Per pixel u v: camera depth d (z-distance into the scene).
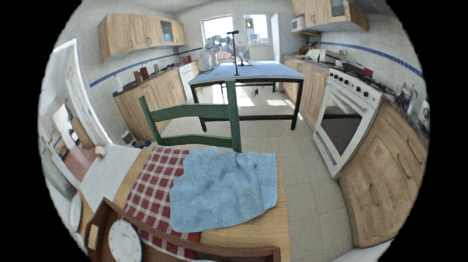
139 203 0.181
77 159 1.116
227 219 0.171
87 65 0.510
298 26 1.357
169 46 2.132
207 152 0.307
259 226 0.156
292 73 1.111
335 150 0.764
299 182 0.875
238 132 0.355
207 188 0.222
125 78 1.297
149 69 1.850
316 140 1.131
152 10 1.331
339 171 0.695
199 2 1.820
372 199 0.243
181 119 2.012
